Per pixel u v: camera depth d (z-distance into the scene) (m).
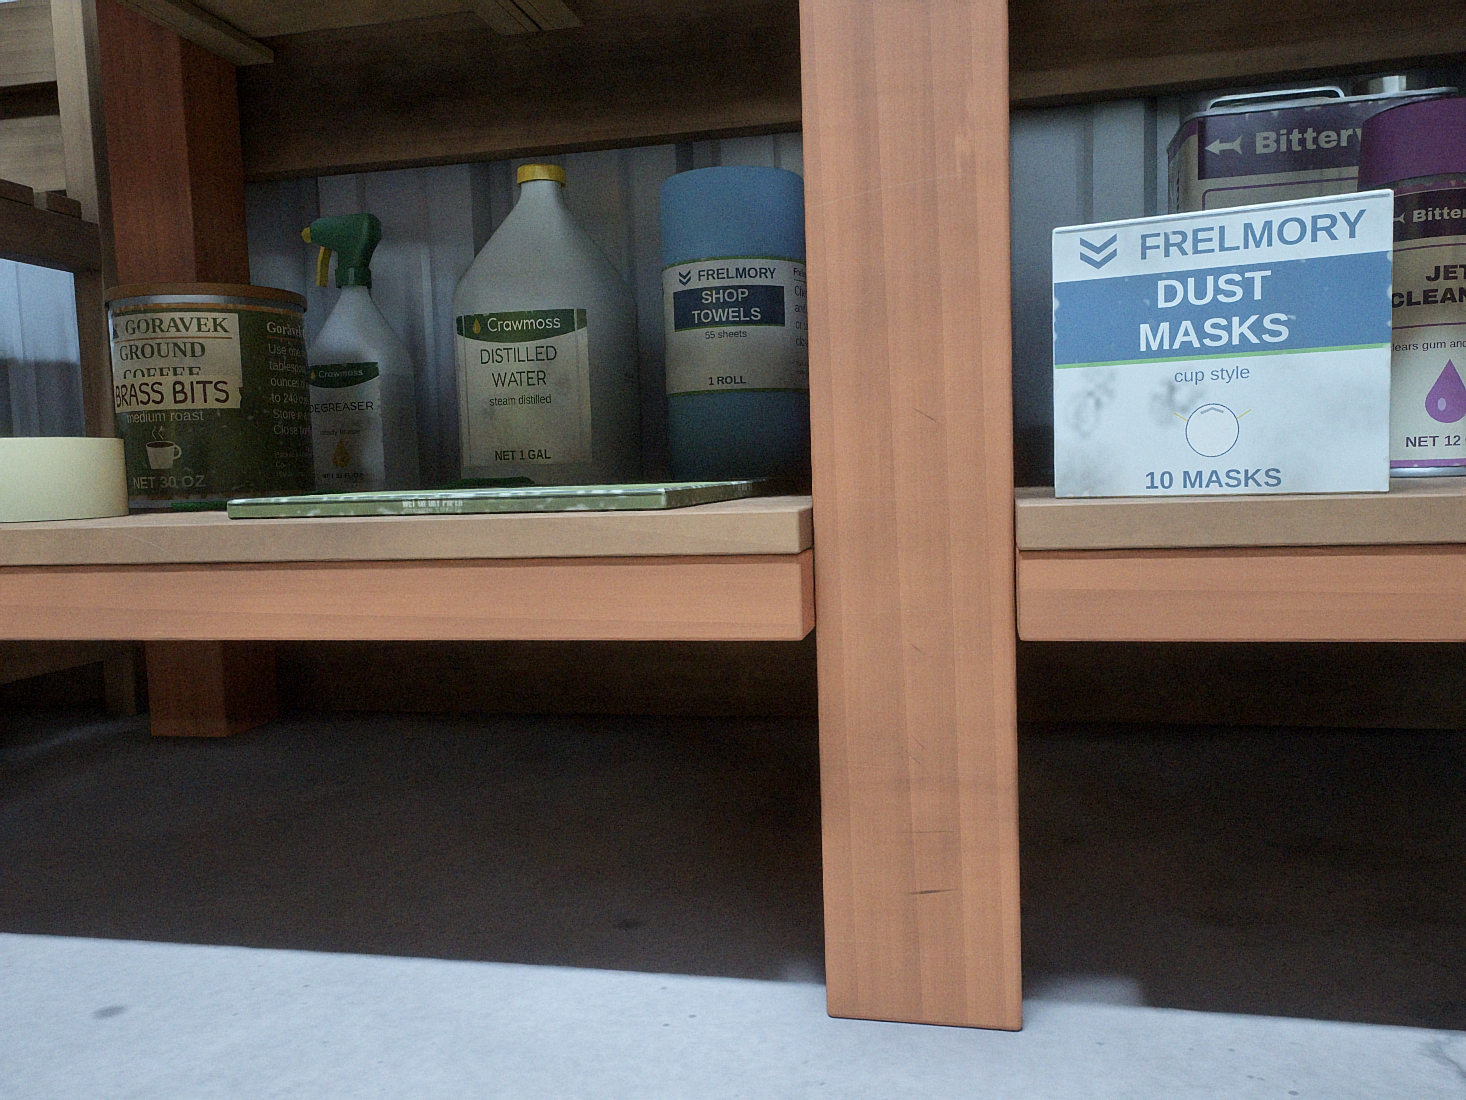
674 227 0.971
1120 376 0.487
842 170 0.507
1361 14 1.012
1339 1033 0.514
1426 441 0.622
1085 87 1.065
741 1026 0.536
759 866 0.746
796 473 0.982
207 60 1.160
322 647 1.283
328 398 1.115
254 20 1.118
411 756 1.067
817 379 0.517
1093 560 0.467
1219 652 1.080
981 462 0.505
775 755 1.026
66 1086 0.506
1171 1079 0.480
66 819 0.906
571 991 0.577
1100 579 0.467
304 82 1.232
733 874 0.733
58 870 0.787
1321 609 0.450
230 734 1.176
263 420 0.943
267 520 0.562
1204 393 0.474
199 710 1.174
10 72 1.285
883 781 0.526
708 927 0.651
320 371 1.116
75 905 0.721
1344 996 0.548
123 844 0.838
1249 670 1.075
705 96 1.142
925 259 0.503
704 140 1.180
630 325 1.055
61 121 1.254
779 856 0.763
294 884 0.743
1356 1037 0.510
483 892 0.717
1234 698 1.080
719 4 1.131
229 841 0.836
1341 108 0.768
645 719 1.189
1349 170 0.770
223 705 1.168
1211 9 1.037
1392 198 0.442
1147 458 0.485
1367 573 0.446
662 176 1.196
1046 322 1.125
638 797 0.910
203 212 1.148
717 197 0.946
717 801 0.892
